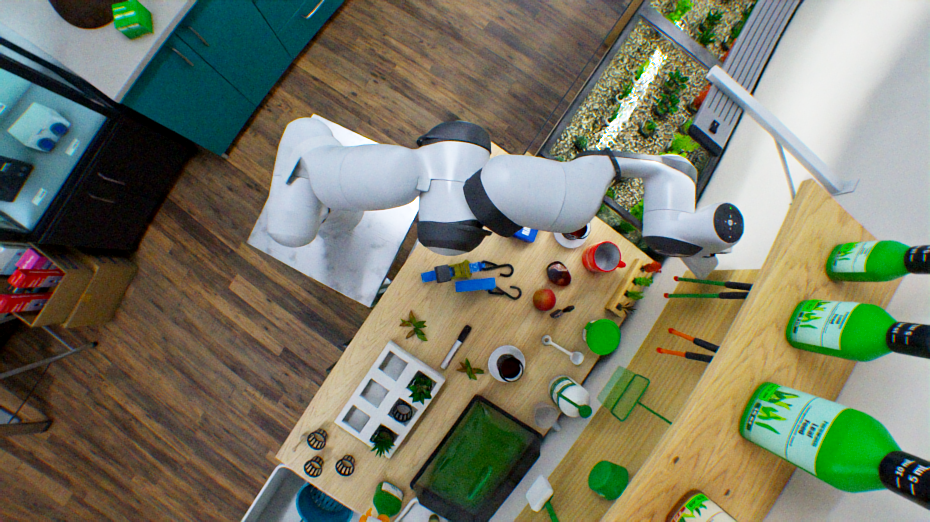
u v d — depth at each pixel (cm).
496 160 61.5
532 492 90.5
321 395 116.0
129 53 114.8
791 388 40.7
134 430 198.5
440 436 117.3
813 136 81.3
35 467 195.3
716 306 82.3
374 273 115.3
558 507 87.8
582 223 64.8
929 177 51.2
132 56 114.9
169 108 142.2
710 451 44.4
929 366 39.0
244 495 200.9
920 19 72.2
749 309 45.0
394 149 63.7
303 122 77.6
